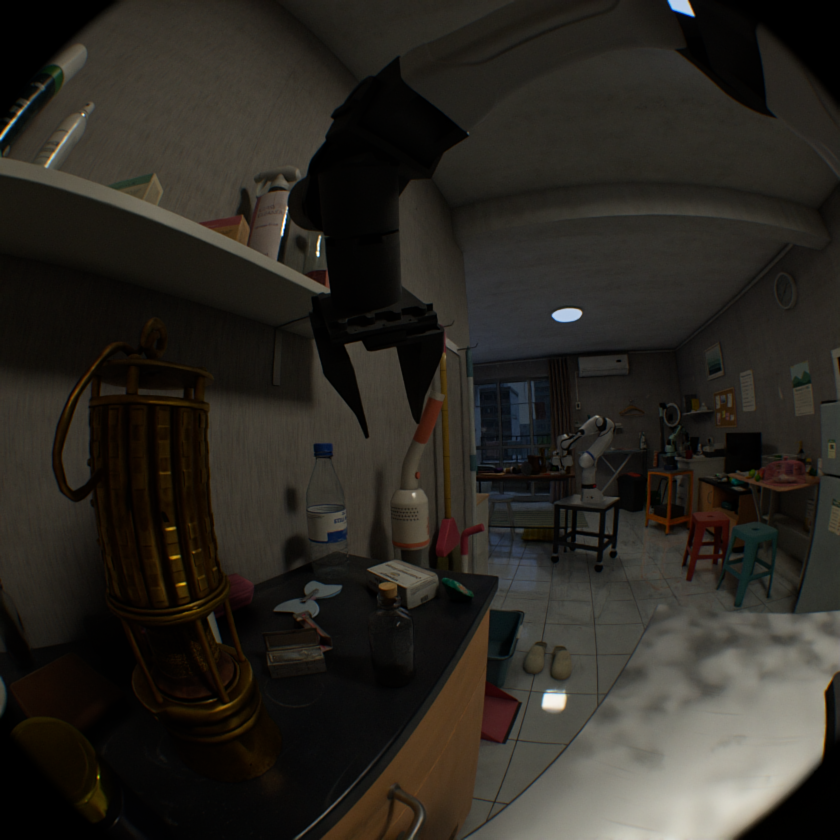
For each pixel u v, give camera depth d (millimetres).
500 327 3588
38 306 144
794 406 1291
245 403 449
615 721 116
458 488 1351
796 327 1143
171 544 111
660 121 661
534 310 3035
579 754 99
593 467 2420
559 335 3825
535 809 67
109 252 188
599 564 2112
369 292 215
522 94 735
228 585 146
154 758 69
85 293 203
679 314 2711
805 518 976
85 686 83
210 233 240
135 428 103
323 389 622
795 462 1003
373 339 217
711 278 1824
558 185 1259
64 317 182
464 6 362
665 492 3642
